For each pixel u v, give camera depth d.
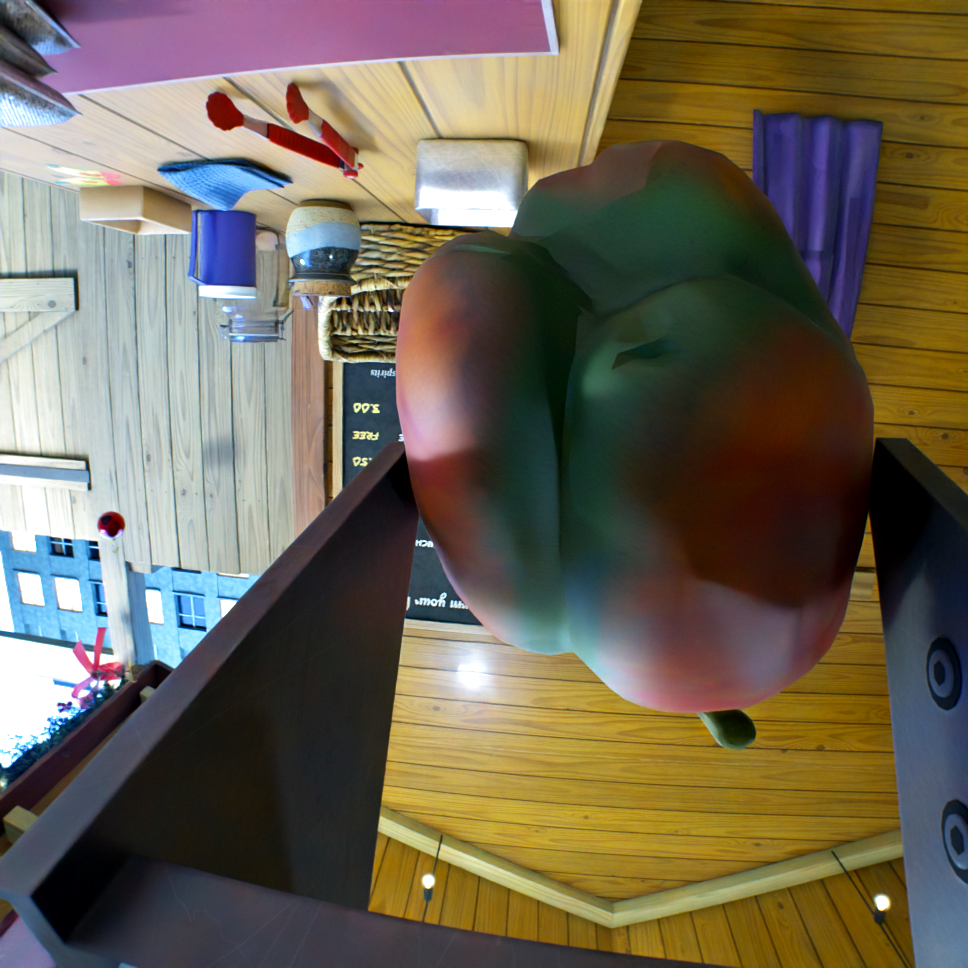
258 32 0.353
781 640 0.079
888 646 0.081
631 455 0.063
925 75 1.270
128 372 1.775
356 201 0.904
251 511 1.835
